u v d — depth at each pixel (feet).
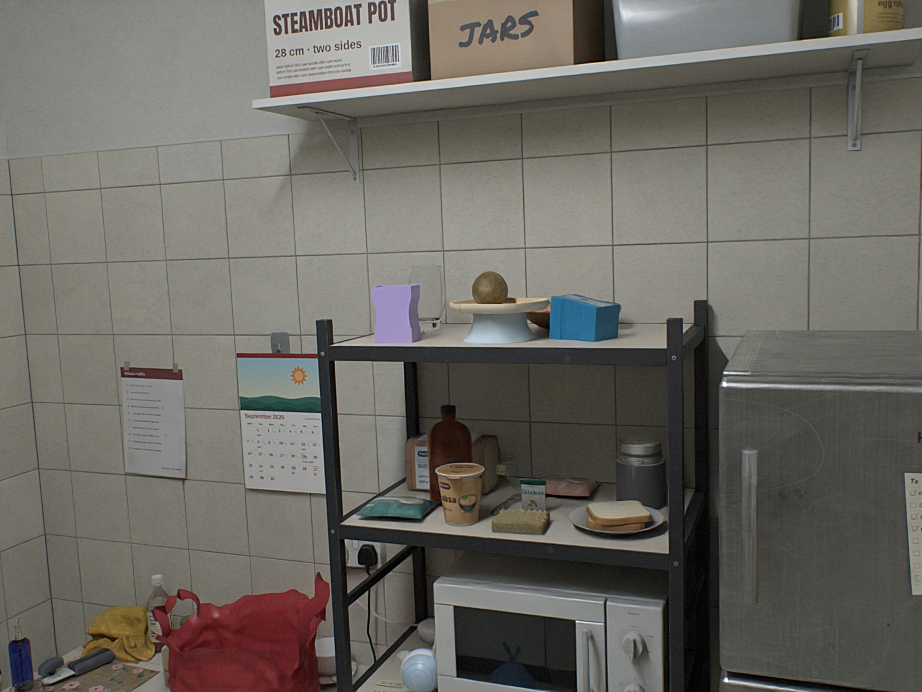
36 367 8.494
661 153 6.180
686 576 6.496
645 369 6.411
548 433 6.736
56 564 8.727
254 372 7.559
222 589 8.034
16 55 8.101
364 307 7.158
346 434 7.367
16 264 8.386
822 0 5.702
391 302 5.671
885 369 4.141
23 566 8.490
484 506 6.109
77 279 8.178
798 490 4.025
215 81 7.387
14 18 8.055
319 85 6.122
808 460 3.994
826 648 4.070
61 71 7.942
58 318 8.319
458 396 6.963
